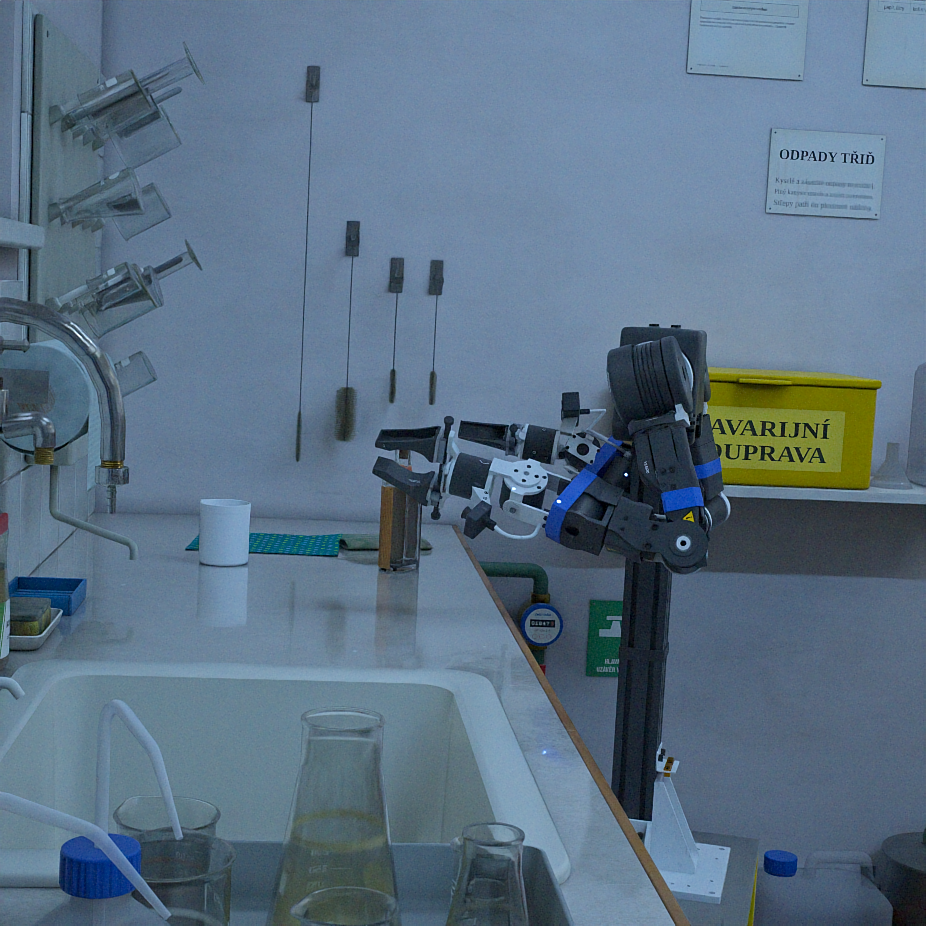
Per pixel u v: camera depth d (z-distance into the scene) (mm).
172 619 1863
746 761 2855
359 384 2712
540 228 2710
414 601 2047
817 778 2872
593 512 1914
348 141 2663
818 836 2885
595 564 2787
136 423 2684
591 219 2717
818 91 2728
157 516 2672
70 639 1733
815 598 2832
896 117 2746
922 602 2852
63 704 1542
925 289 2786
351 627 1870
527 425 2393
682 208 2729
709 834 2332
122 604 1934
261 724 1581
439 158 2681
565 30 2676
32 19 1948
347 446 2722
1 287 1825
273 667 1605
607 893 1067
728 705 2840
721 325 2759
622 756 2155
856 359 2789
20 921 971
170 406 2686
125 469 1217
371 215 2681
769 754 2858
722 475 2539
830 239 2760
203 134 2640
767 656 2836
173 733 1573
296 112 2650
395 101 2663
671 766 2151
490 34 2665
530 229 2709
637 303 2741
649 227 2728
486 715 1462
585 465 2371
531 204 2704
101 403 1210
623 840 1175
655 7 2686
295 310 2687
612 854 1143
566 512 1902
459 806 1433
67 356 1646
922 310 2790
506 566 2710
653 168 2717
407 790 1600
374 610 1976
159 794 1577
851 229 2762
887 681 2863
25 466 2025
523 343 2730
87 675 1559
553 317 2730
